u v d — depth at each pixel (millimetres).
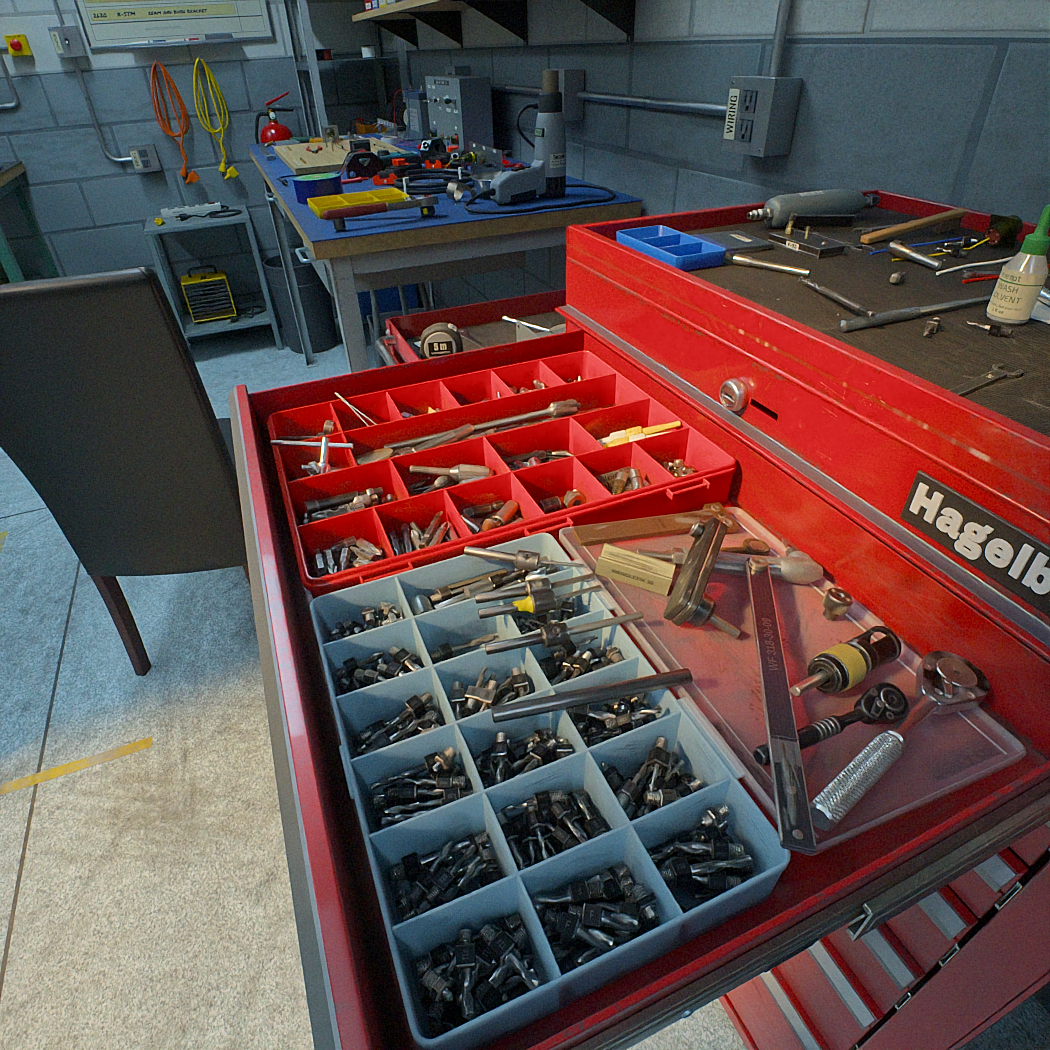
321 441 579
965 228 738
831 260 639
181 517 1304
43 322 960
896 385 378
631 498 491
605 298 669
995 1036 928
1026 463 320
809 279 591
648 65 1253
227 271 3209
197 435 1189
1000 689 359
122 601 1463
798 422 461
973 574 362
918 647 406
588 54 1431
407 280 1509
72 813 1264
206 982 1024
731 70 1062
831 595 412
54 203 2786
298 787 279
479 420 631
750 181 1092
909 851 255
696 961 226
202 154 2904
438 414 610
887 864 252
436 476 570
